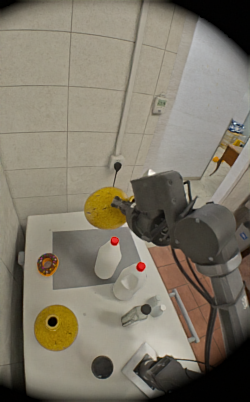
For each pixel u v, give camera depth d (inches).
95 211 19.43
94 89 25.49
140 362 17.78
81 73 23.39
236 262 5.90
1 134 27.05
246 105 174.04
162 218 9.10
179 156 101.25
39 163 32.79
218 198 60.32
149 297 25.24
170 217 8.08
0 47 18.37
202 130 90.65
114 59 22.75
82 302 23.91
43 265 26.69
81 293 24.94
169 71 25.19
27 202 39.04
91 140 31.86
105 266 23.55
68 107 26.69
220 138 97.47
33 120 26.84
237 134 176.69
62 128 29.00
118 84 25.59
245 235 67.55
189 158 104.19
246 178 53.19
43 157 32.10
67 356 18.19
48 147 30.91
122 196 18.96
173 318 22.76
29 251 29.33
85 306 23.50
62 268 27.74
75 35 19.51
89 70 23.30
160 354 18.90
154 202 8.68
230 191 56.93
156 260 67.47
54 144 30.77
